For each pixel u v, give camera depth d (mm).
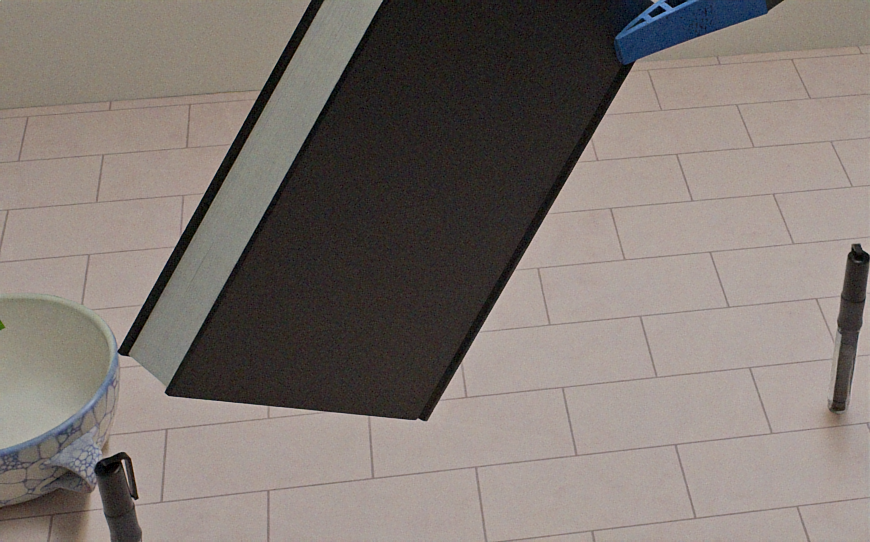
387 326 665
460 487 1054
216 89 1413
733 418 1111
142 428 1089
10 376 1102
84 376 1093
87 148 1345
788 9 1468
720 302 1209
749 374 1147
